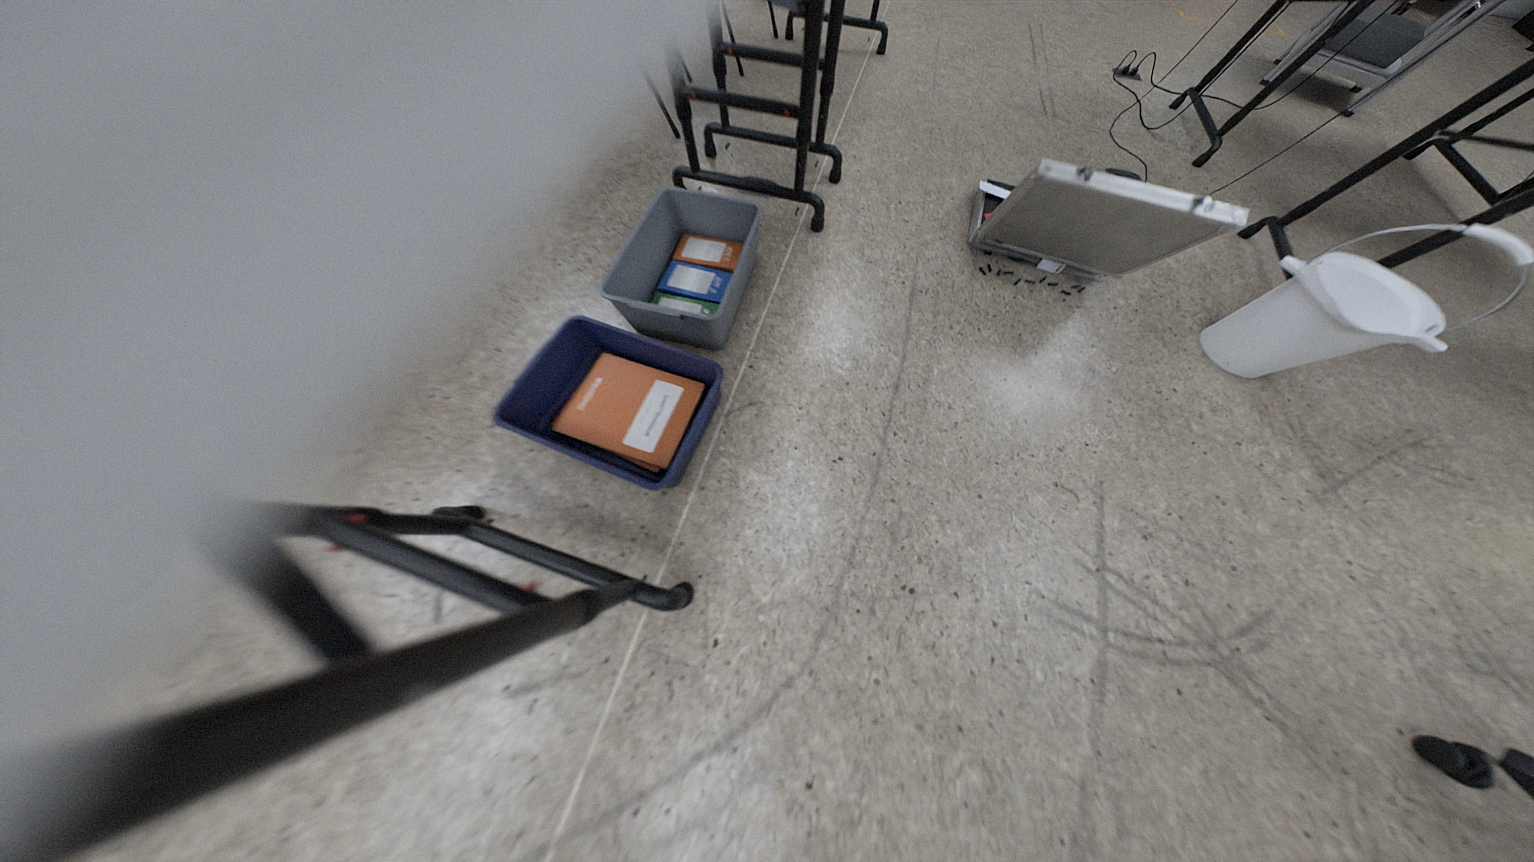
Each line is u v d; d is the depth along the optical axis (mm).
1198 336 921
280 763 140
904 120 1356
